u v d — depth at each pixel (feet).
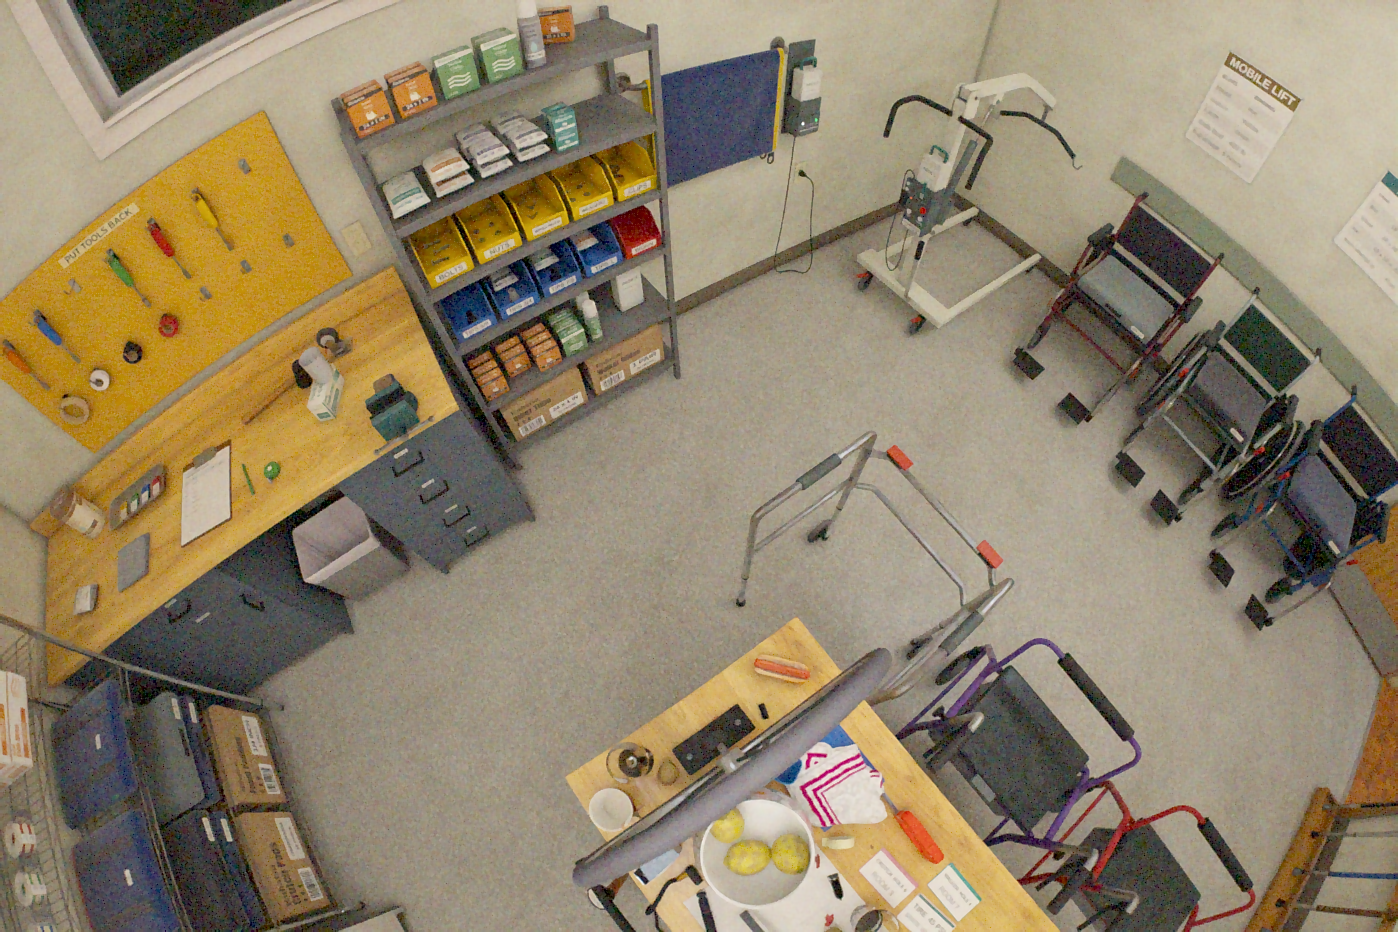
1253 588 6.631
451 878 4.802
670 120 5.857
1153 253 7.207
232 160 3.355
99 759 2.560
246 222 3.825
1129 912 2.628
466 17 3.903
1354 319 5.085
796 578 6.925
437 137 4.644
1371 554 5.531
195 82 2.686
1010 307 9.668
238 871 3.188
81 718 2.693
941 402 8.425
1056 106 8.000
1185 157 6.502
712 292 9.372
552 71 3.897
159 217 3.143
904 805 3.339
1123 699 5.928
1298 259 5.590
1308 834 4.222
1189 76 5.678
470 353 6.855
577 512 7.345
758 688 3.807
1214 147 5.967
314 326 5.018
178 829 3.040
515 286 5.966
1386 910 2.242
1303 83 4.205
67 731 2.586
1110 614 6.572
